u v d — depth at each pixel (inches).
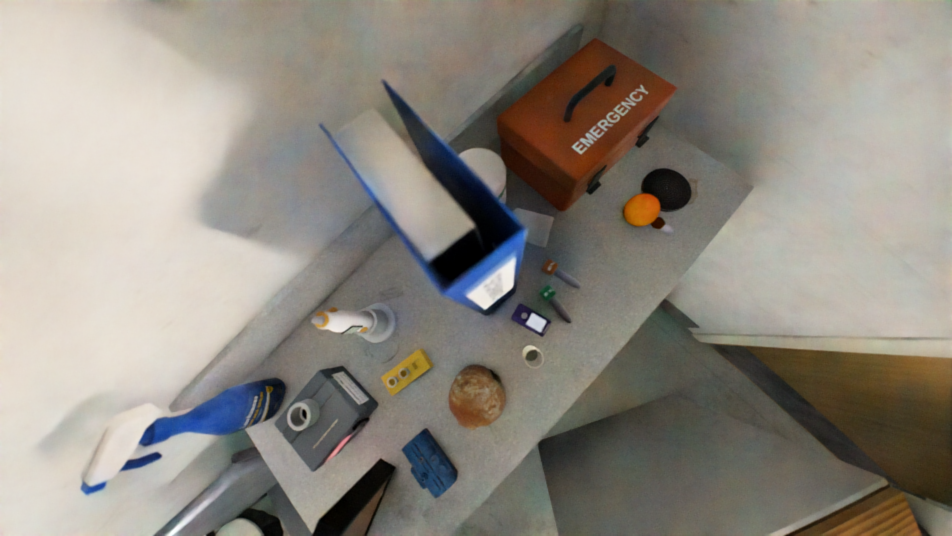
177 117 7.26
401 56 11.19
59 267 7.19
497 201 6.53
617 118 15.03
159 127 7.09
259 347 16.83
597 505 26.80
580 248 18.08
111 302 9.04
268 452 16.84
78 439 11.25
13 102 4.67
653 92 15.26
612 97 15.42
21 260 6.34
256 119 8.91
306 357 18.10
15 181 5.41
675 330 48.91
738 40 15.36
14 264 6.26
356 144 7.75
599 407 47.15
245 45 7.32
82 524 14.93
